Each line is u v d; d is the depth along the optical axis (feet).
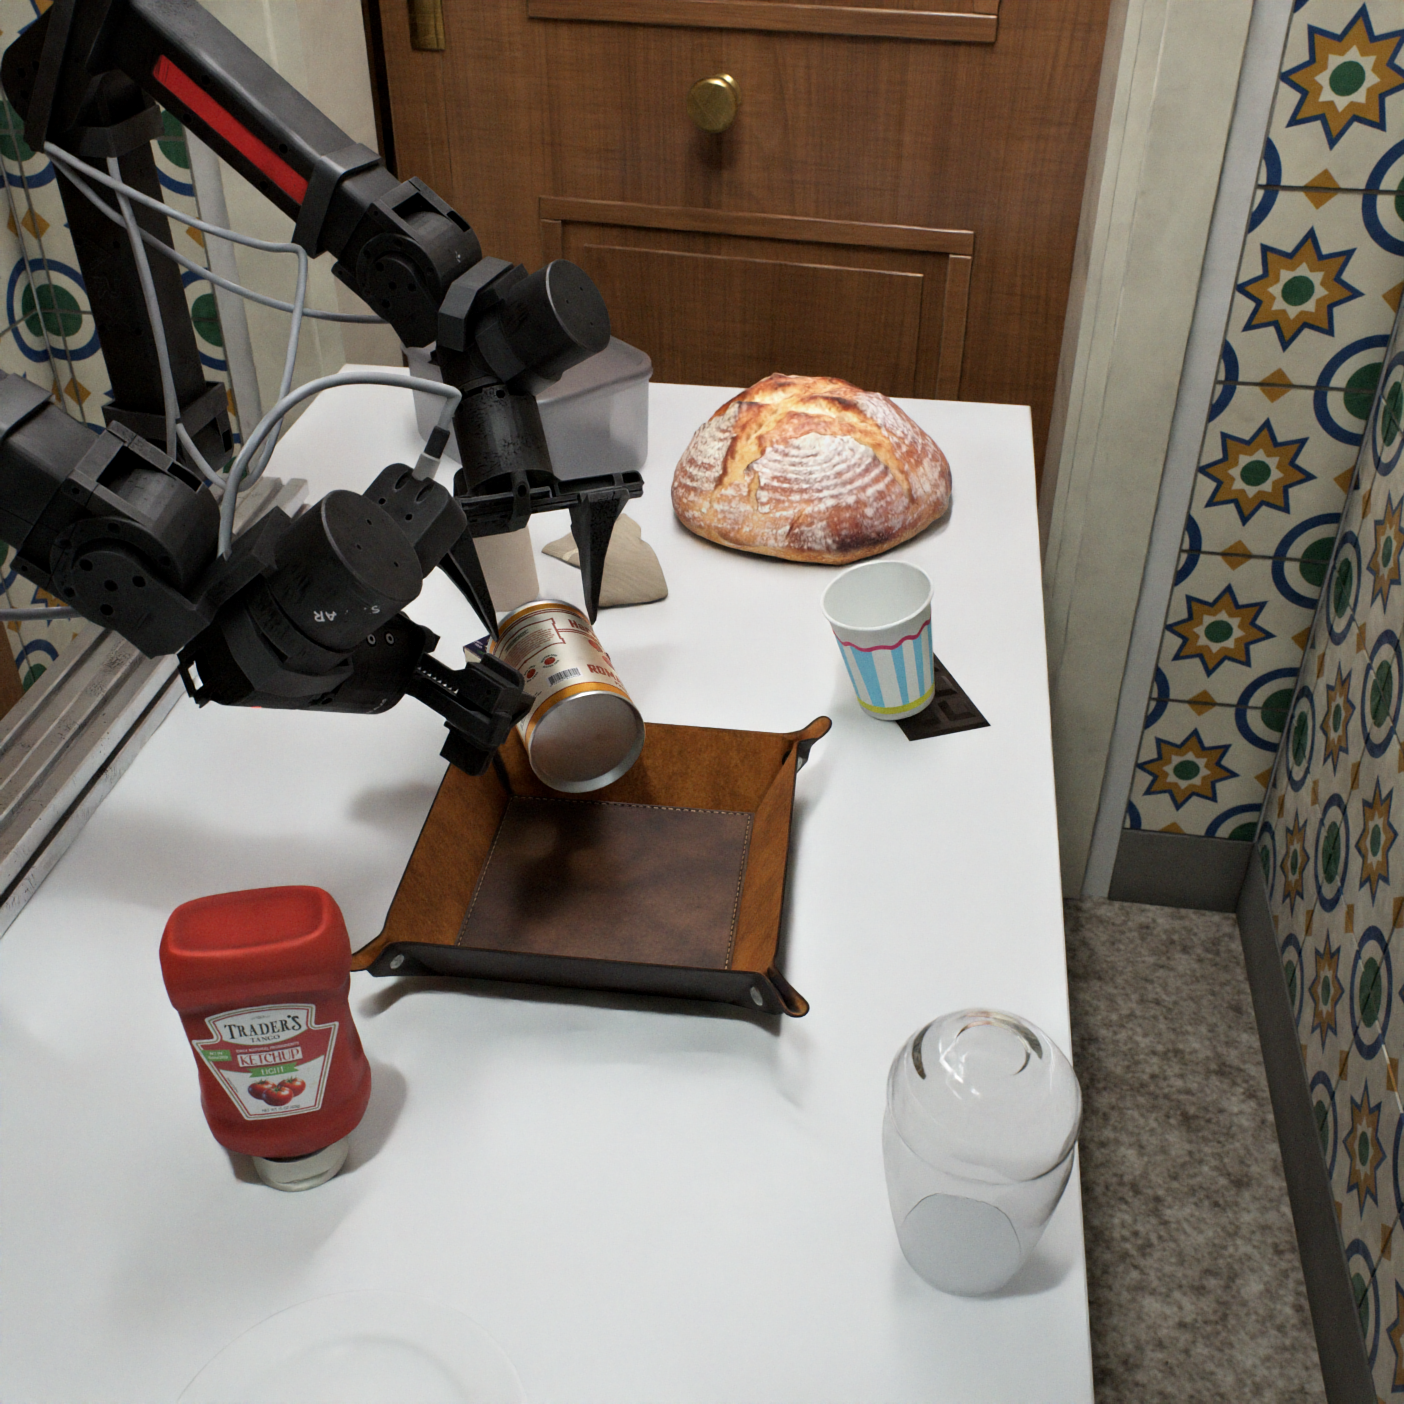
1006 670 3.783
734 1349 2.296
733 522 4.163
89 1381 2.258
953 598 4.063
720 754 3.308
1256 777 6.059
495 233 6.213
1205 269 4.991
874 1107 2.670
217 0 4.988
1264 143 4.735
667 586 4.120
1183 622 5.721
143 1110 2.671
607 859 3.187
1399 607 4.713
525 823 3.283
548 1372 2.267
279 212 5.368
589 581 3.191
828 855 3.217
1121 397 5.243
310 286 5.540
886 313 5.940
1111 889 6.495
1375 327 4.990
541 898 3.090
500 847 3.220
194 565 2.288
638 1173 2.558
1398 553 4.770
